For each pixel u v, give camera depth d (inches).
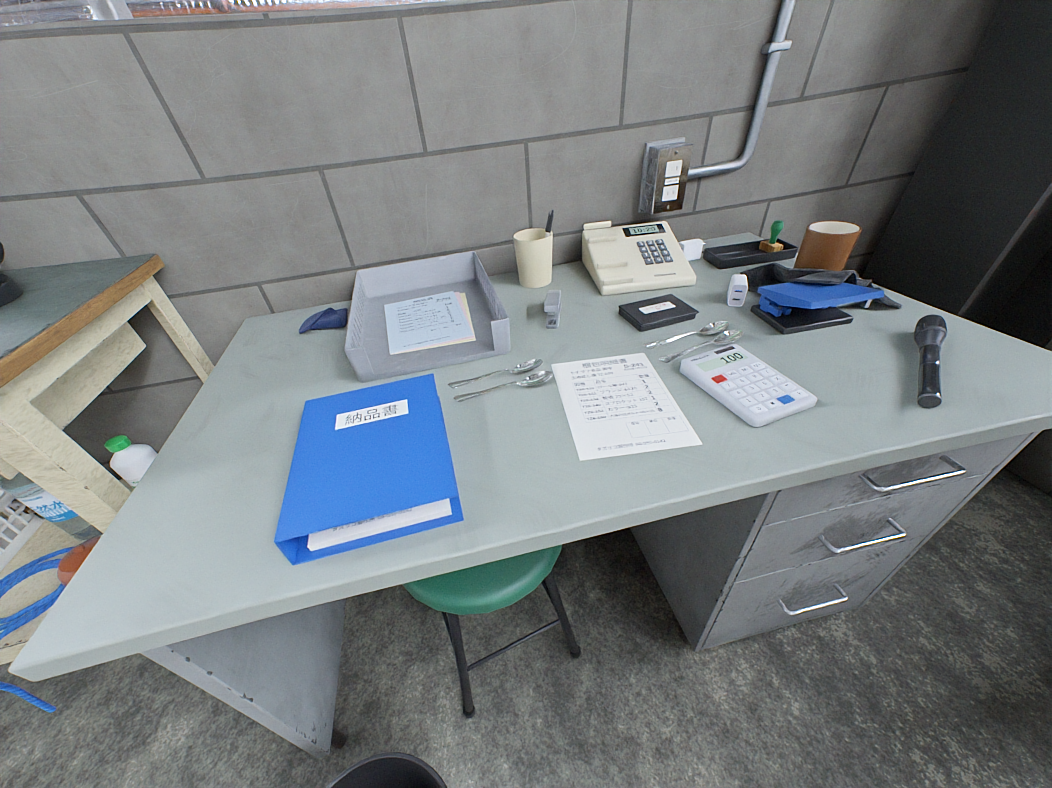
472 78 30.61
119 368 30.42
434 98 30.83
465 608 25.99
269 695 26.66
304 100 29.39
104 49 26.32
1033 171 34.34
